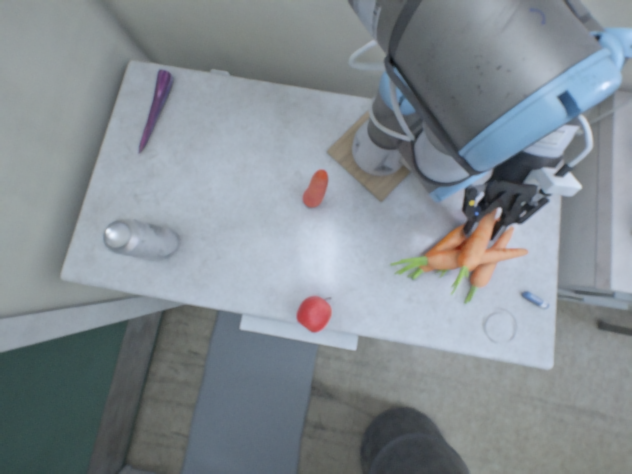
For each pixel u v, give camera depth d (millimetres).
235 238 517
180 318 1314
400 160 493
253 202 528
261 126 552
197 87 565
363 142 474
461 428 1242
